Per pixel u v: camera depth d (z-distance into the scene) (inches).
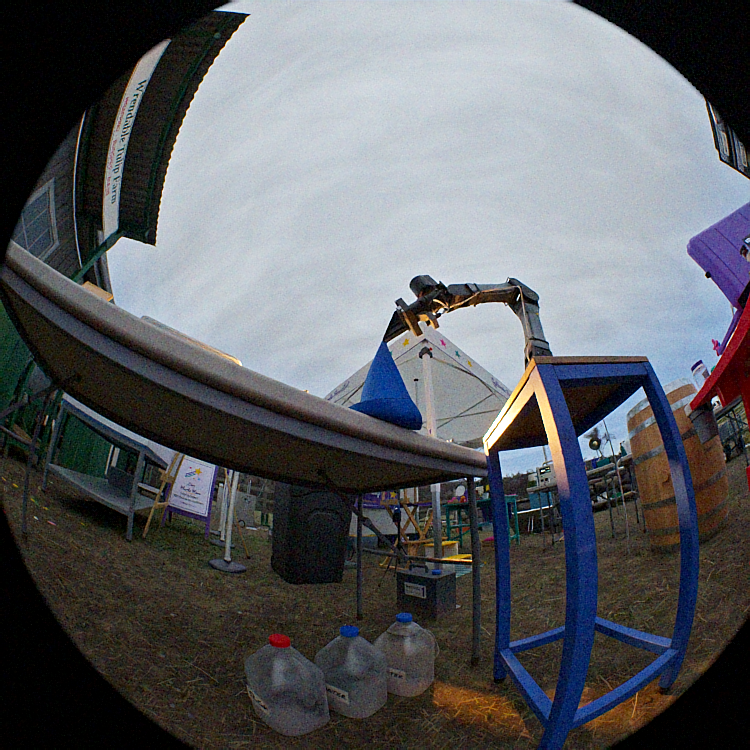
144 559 20.75
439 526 46.61
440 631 24.78
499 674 10.12
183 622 11.02
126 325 6.94
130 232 33.61
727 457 38.91
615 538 49.97
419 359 122.22
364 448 17.42
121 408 15.31
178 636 7.77
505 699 6.61
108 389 11.43
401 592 37.31
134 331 7.35
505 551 18.21
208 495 76.57
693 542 4.53
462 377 121.56
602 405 17.75
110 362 6.47
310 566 50.11
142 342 7.72
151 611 8.54
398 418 18.97
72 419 35.95
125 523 31.49
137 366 7.73
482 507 128.88
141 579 13.66
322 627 24.50
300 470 30.28
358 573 34.85
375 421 18.09
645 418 35.14
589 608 5.40
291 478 36.29
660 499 25.93
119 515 33.77
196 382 10.46
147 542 29.99
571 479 9.22
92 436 45.62
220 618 16.97
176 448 24.15
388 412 18.41
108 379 9.96
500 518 20.10
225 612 19.42
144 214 33.80
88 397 13.35
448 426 182.35
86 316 4.63
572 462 9.65
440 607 31.16
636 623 8.24
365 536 133.40
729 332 9.78
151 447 41.33
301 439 14.48
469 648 18.26
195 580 25.74
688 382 27.20
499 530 19.46
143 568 17.31
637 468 36.35
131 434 34.61
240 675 7.18
